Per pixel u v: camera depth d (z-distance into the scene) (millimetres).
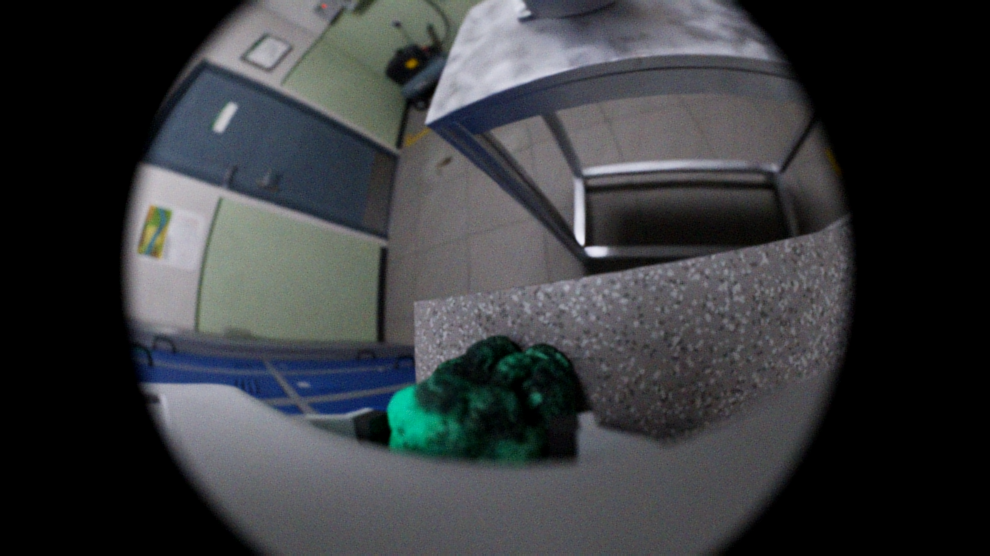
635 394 93
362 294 1576
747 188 605
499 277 1217
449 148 1643
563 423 63
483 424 69
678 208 793
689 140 770
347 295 1473
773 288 62
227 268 806
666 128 837
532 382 91
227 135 756
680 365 85
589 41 155
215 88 570
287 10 743
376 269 1712
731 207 652
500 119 252
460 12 1286
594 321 112
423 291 1507
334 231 1445
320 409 293
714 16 75
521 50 202
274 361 620
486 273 1264
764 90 83
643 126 905
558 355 110
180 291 541
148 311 344
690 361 82
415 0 1106
